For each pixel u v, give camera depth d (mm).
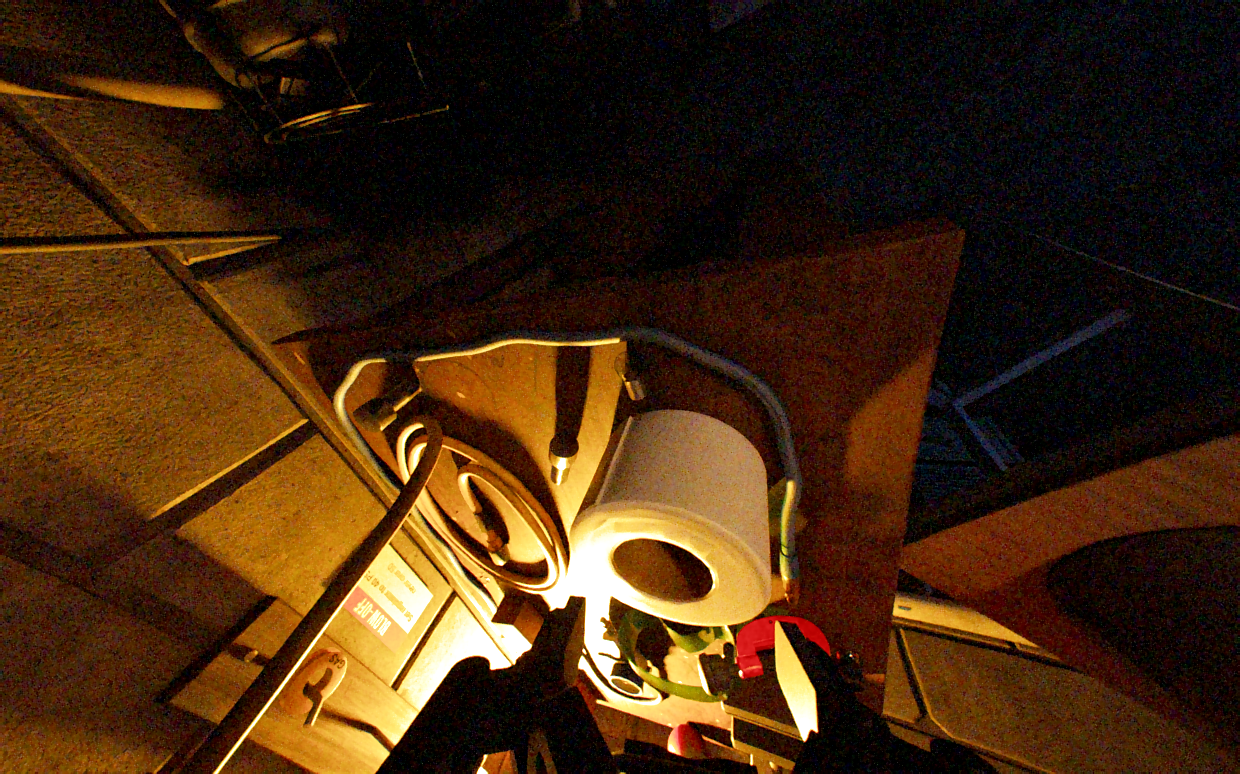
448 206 765
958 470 993
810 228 355
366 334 403
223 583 441
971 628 915
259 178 489
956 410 995
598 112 1003
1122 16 738
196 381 426
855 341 257
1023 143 832
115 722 387
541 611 683
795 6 812
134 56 419
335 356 440
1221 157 798
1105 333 972
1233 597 378
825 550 377
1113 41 752
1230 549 388
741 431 327
